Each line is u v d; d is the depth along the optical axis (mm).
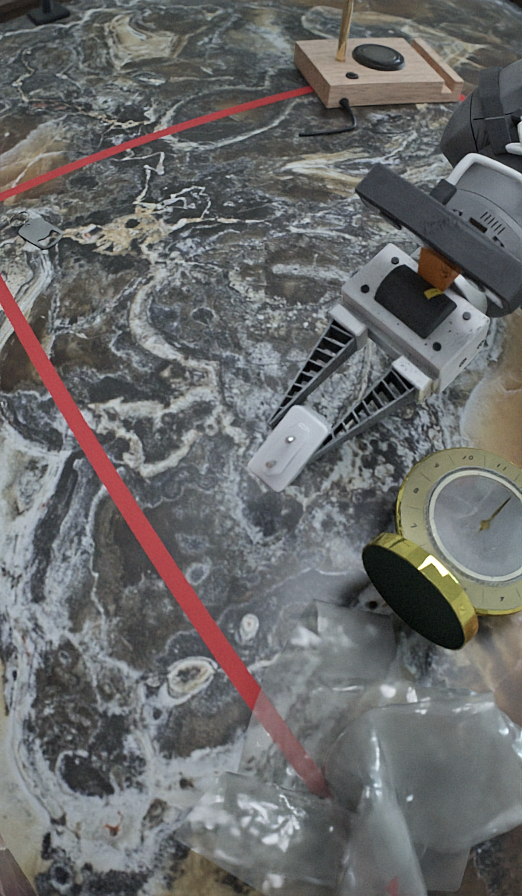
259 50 877
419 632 489
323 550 526
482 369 619
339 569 520
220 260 661
